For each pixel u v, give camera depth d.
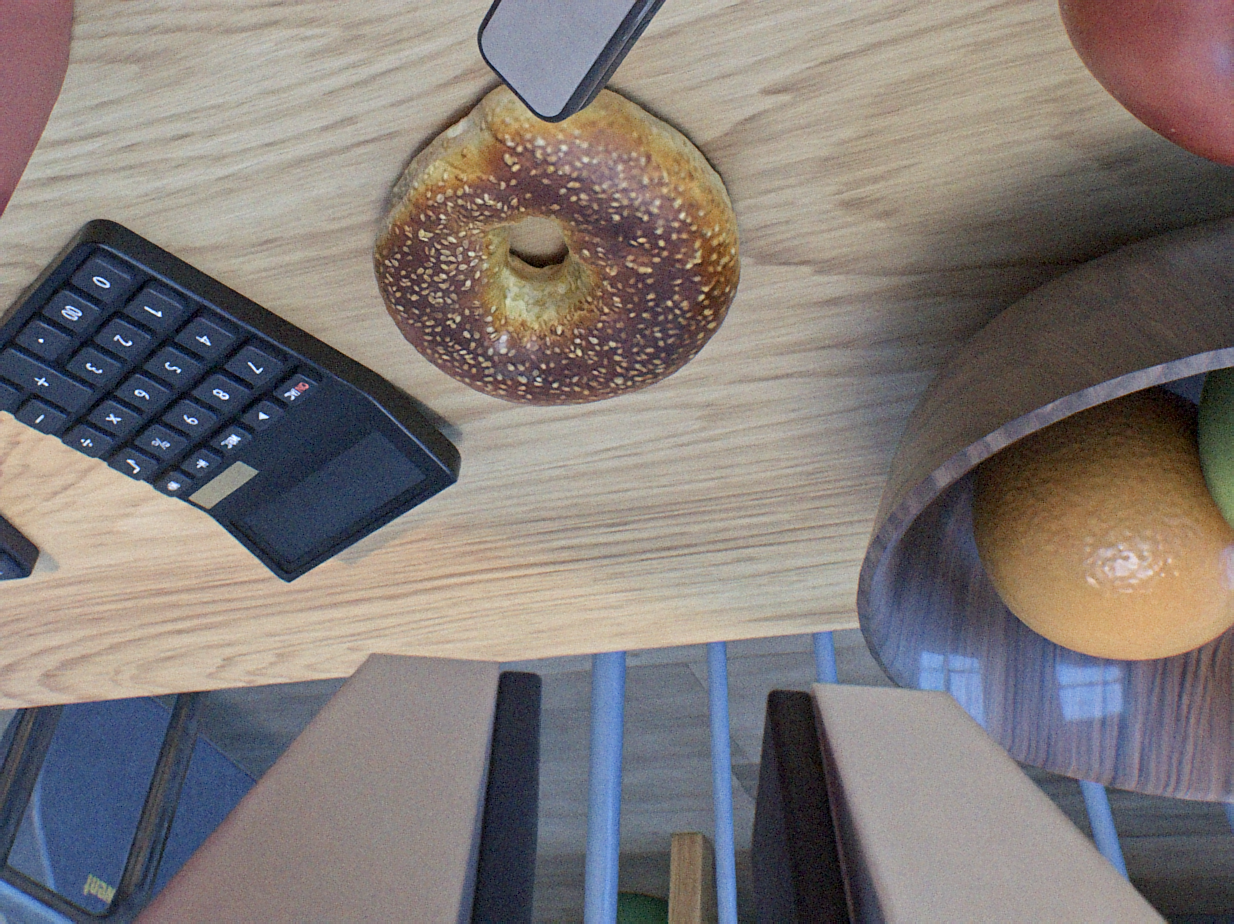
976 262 0.359
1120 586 0.325
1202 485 0.324
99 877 1.991
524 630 0.536
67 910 1.145
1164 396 0.344
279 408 0.430
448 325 0.364
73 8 0.341
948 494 0.384
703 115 0.337
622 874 2.772
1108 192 0.336
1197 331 0.269
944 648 0.382
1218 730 0.395
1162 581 0.322
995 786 0.055
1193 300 0.277
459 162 0.336
